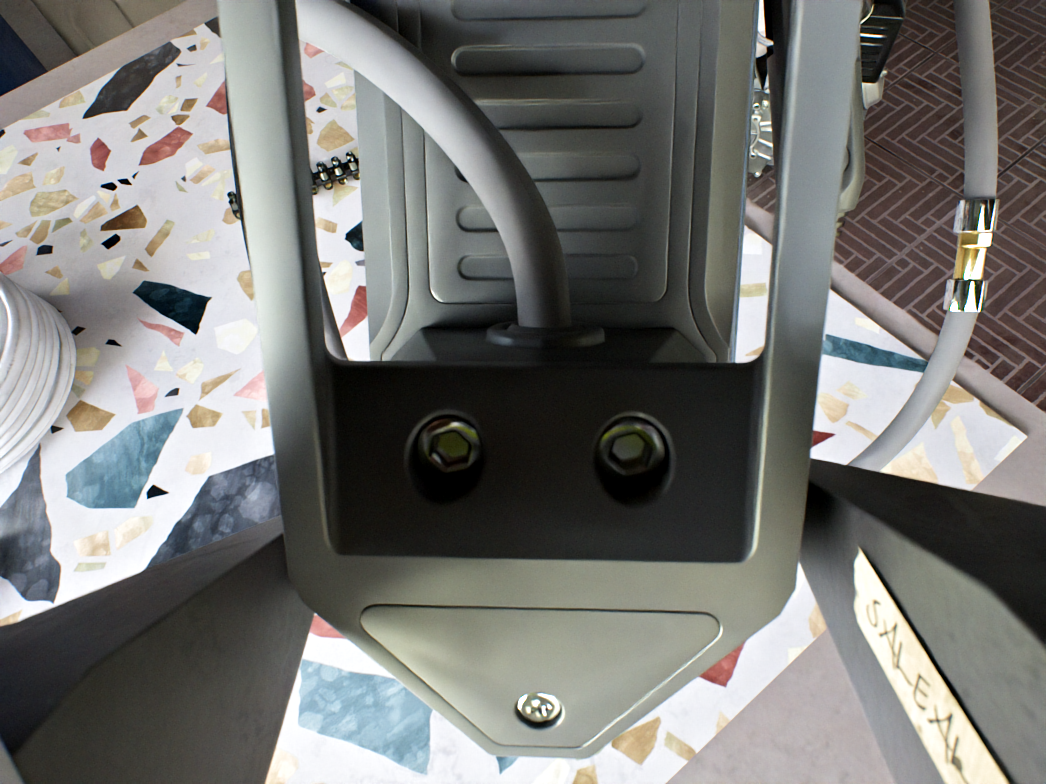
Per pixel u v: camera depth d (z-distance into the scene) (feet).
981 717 0.170
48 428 1.473
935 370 0.698
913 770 0.212
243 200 0.203
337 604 0.260
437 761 1.122
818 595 0.283
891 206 4.949
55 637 0.202
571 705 0.274
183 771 0.210
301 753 1.150
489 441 0.262
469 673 0.270
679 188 0.359
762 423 0.224
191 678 0.219
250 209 0.204
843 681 1.122
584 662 0.265
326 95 1.935
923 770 0.205
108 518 1.391
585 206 0.364
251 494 1.382
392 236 0.372
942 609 0.182
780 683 1.130
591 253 0.368
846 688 1.117
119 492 1.416
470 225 0.370
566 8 0.344
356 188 1.752
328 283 1.616
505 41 0.347
